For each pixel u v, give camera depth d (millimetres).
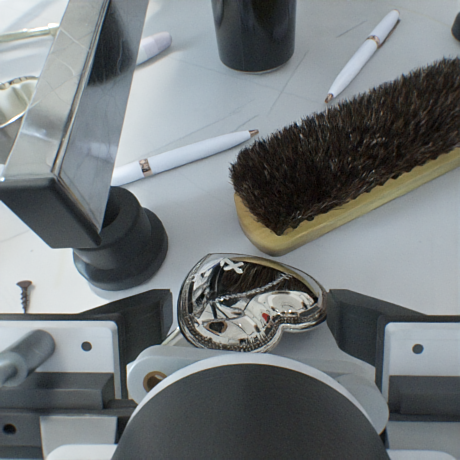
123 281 193
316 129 212
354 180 179
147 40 325
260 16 258
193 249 215
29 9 423
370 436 60
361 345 142
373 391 72
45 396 91
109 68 179
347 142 198
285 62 298
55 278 214
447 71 220
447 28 317
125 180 244
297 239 199
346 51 313
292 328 159
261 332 150
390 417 87
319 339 179
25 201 132
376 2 354
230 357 71
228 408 55
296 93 288
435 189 222
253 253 210
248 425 51
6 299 209
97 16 175
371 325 138
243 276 175
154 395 69
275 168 194
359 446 54
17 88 286
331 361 81
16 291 211
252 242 211
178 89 306
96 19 173
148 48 325
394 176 210
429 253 199
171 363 78
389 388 95
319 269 200
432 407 87
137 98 305
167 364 78
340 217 203
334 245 207
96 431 84
